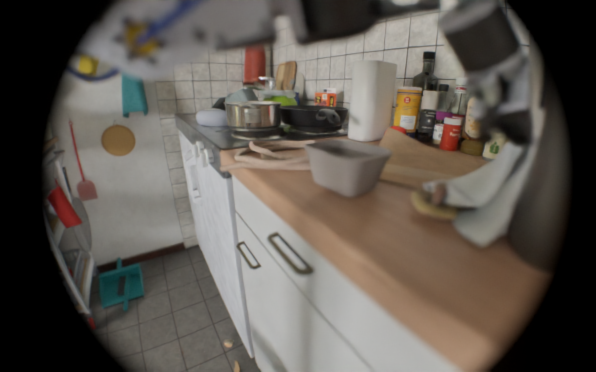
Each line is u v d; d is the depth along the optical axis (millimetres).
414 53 712
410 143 545
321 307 293
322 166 301
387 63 571
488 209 231
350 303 239
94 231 1168
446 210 240
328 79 1073
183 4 116
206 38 140
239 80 1403
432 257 188
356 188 283
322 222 238
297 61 1245
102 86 1008
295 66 1236
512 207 191
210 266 1168
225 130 734
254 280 535
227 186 544
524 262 175
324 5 148
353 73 599
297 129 747
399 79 777
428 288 156
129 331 920
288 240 337
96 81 168
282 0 142
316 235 238
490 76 157
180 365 817
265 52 1438
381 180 347
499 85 167
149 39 127
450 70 633
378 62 551
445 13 174
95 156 1080
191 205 1356
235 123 618
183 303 1114
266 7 132
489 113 156
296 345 397
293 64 1245
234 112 608
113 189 1177
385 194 307
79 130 1000
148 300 1106
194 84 1264
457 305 140
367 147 333
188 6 117
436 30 636
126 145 1148
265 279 462
